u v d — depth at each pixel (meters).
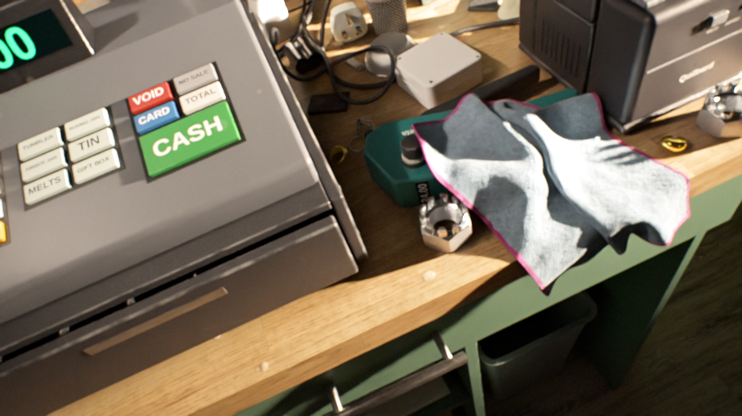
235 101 0.418
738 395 1.119
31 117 0.437
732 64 0.473
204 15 0.465
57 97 0.444
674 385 1.160
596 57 0.475
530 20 0.558
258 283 0.404
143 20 0.487
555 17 0.510
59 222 0.389
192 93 0.422
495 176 0.445
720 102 0.478
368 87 0.634
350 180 0.543
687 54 0.436
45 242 0.383
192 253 0.387
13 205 0.401
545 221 0.445
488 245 0.451
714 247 1.349
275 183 0.389
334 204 0.393
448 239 0.439
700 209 0.561
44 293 0.381
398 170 0.476
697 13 0.404
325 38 0.742
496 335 1.329
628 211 0.434
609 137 0.495
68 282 0.382
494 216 0.455
